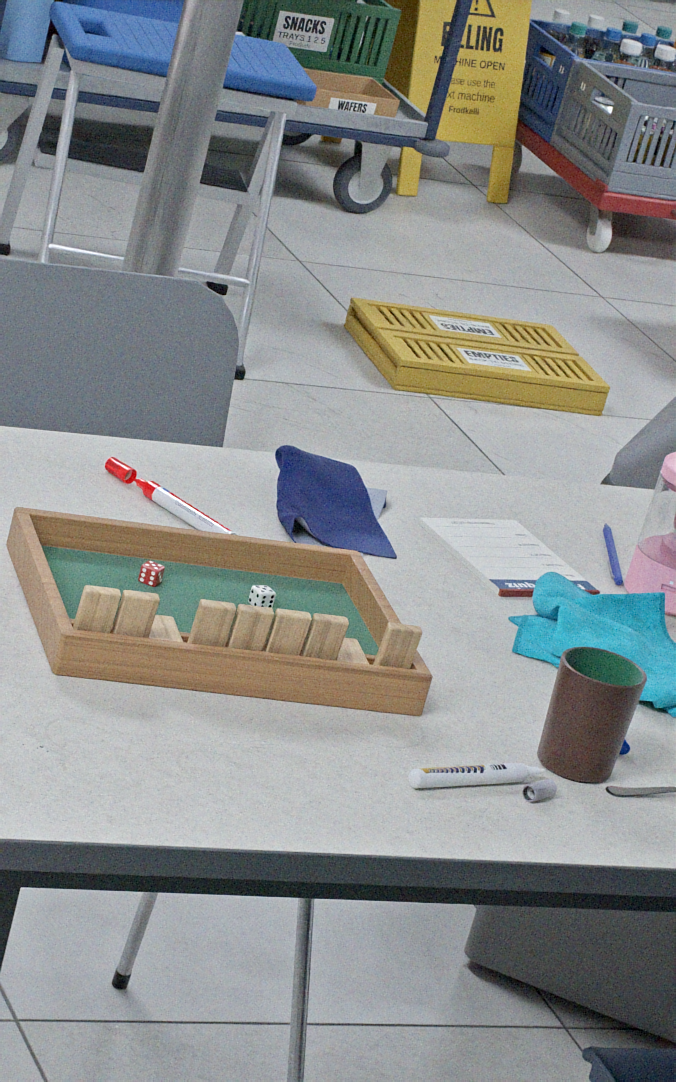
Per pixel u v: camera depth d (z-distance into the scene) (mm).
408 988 3639
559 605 2681
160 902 3684
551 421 5584
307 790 2346
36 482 2766
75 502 2746
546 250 6572
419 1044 3531
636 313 6312
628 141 6499
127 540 2636
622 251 6701
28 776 2261
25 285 3069
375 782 2385
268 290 5882
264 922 3699
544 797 2422
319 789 2352
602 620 2700
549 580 2783
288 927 3702
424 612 2707
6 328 3075
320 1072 3428
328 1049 3475
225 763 2354
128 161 5576
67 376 3113
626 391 5841
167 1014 3461
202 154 4039
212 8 3947
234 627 2456
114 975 3483
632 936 3616
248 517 2809
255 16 6381
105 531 2628
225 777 2333
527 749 2503
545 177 7108
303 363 5552
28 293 3073
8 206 5629
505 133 6776
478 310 6079
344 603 2660
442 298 6094
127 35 5324
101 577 2590
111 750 2329
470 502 2975
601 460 5458
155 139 4034
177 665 2441
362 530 2837
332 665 2472
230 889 2305
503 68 6738
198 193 5572
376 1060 3478
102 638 2417
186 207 4061
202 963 3579
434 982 3666
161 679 2444
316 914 3747
